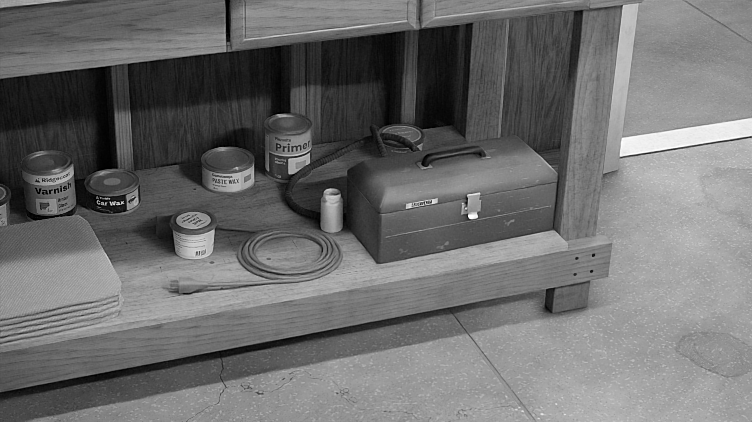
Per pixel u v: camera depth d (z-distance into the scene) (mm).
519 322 3085
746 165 3780
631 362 2964
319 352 2964
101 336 2677
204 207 3084
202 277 2833
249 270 2853
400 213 2855
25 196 2993
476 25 3287
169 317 2713
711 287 3234
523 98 3642
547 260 2991
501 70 3370
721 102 4133
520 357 2969
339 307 2850
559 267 3013
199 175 3214
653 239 3419
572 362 2958
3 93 3129
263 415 2771
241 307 2763
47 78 3150
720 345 3029
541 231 3026
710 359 2982
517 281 2988
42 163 2981
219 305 2745
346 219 3023
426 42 3461
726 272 3294
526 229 3006
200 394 2825
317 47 3270
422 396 2840
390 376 2897
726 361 2977
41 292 2653
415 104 3532
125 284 2802
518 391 2864
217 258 2898
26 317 2606
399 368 2922
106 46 2413
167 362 2918
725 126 3978
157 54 2453
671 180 3692
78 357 2681
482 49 3323
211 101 3323
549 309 3126
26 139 3199
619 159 3790
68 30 2375
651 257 3344
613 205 3564
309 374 2895
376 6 2544
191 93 3295
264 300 2775
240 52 3292
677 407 2832
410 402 2822
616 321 3100
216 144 3381
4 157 3200
